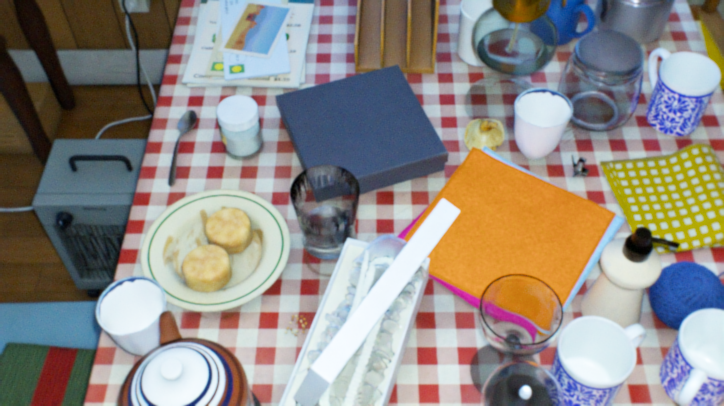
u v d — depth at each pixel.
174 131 1.228
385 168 1.115
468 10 1.301
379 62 1.304
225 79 1.270
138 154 1.738
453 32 1.363
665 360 0.938
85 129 2.278
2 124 2.131
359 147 1.141
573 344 0.938
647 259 0.894
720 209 1.086
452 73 1.299
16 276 1.967
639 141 1.198
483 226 1.094
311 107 1.193
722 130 1.210
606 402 0.897
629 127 1.217
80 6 2.180
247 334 1.004
